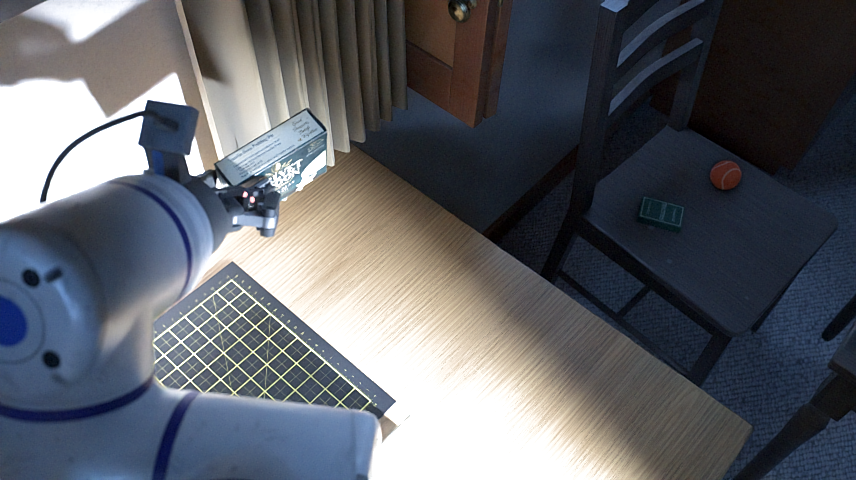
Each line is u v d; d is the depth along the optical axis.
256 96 0.884
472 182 1.811
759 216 1.661
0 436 0.444
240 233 1.053
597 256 2.144
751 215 1.662
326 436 0.465
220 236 0.604
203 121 0.990
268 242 1.046
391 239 1.057
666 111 2.481
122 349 0.450
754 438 1.839
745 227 1.641
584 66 1.949
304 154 0.747
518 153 1.938
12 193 0.825
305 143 0.734
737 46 2.156
